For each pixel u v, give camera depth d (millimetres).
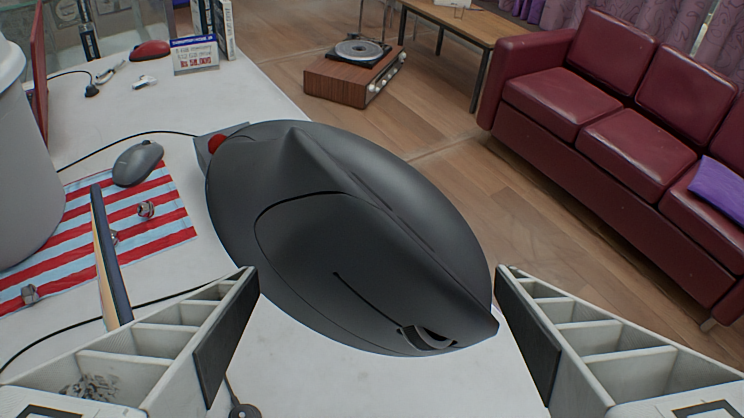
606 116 1717
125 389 83
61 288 437
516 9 2395
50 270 451
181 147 650
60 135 654
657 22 1776
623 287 1536
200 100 757
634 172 1436
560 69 1963
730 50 1542
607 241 1716
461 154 2069
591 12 1805
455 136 2181
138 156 571
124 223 522
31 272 445
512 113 1871
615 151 1485
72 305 424
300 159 92
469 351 439
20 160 404
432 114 2321
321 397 390
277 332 436
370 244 99
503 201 1843
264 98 775
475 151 2100
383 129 2167
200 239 517
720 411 58
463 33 2136
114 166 560
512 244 1659
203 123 702
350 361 420
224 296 126
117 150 633
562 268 1587
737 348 1332
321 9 3487
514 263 1587
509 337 454
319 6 3546
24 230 432
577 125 1605
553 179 1809
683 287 1406
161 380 74
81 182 571
